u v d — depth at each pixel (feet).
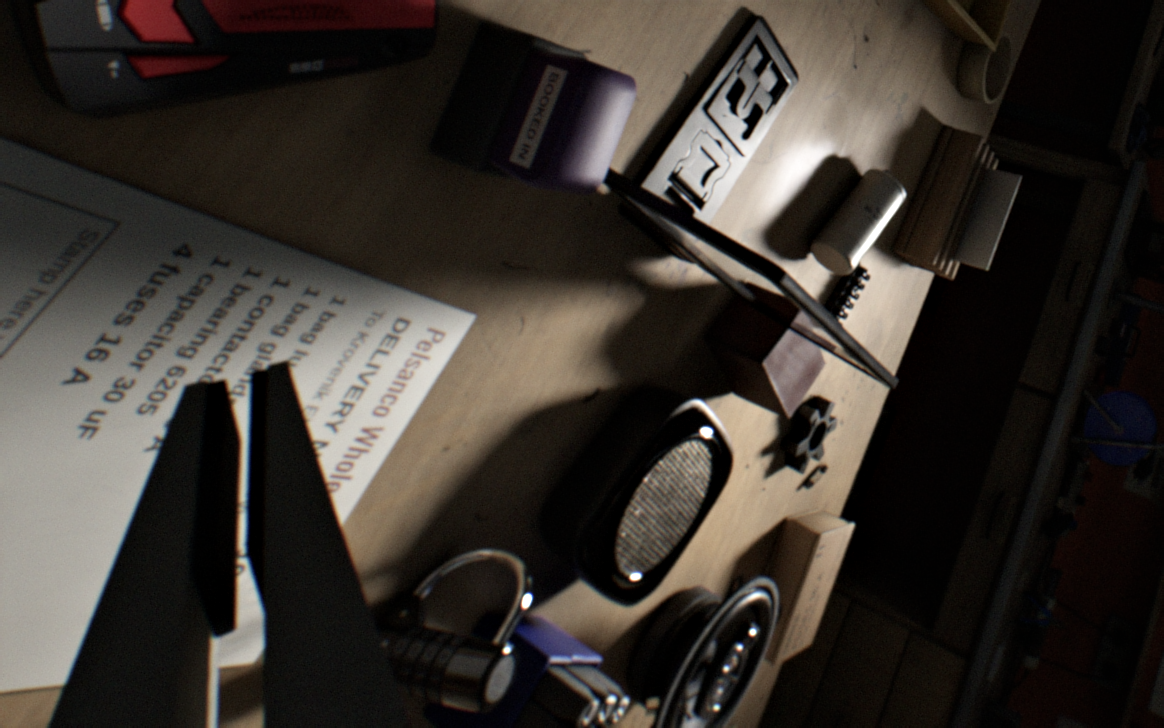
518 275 1.149
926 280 2.771
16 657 0.655
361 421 0.945
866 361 1.299
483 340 1.109
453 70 0.987
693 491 1.474
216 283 0.767
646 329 1.448
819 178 1.939
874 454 6.915
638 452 1.318
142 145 0.692
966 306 8.220
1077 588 6.726
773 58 1.622
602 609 1.472
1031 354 6.012
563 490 1.279
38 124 0.620
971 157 2.538
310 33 0.758
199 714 0.225
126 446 0.714
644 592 1.387
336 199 0.876
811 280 2.006
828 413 2.137
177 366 0.745
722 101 1.503
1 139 0.595
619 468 1.295
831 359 2.204
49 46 0.558
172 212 0.720
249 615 0.850
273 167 0.806
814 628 2.167
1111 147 6.678
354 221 0.901
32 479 0.649
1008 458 5.675
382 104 0.907
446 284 1.036
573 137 0.931
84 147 0.652
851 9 1.911
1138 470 5.989
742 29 1.536
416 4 0.862
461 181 1.029
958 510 7.258
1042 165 6.812
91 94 0.594
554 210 1.191
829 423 2.156
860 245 1.944
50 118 0.626
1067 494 6.645
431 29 0.886
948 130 2.593
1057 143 8.901
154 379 0.728
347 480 0.940
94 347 0.678
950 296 8.310
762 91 1.610
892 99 2.222
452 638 0.986
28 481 0.646
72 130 0.642
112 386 0.696
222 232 0.765
